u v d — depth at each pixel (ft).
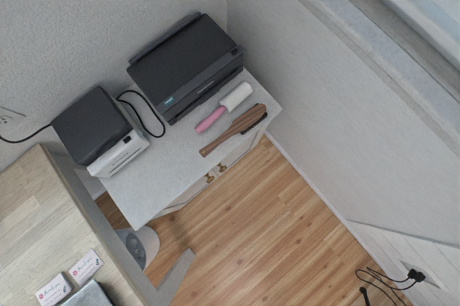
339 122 2.272
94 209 2.400
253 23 2.339
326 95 2.157
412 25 1.257
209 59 2.076
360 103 1.838
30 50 1.460
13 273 1.878
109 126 1.894
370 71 1.541
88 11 1.533
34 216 1.983
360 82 1.687
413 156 1.713
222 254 4.204
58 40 1.545
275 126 3.920
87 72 1.954
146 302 1.878
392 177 2.114
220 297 4.042
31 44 1.435
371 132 1.958
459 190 1.536
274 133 4.212
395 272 3.584
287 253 4.189
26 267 1.888
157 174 2.249
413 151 1.680
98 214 2.400
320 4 1.319
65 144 1.866
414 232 2.400
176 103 2.008
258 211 4.362
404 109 1.507
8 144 1.934
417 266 2.777
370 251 4.002
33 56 1.506
